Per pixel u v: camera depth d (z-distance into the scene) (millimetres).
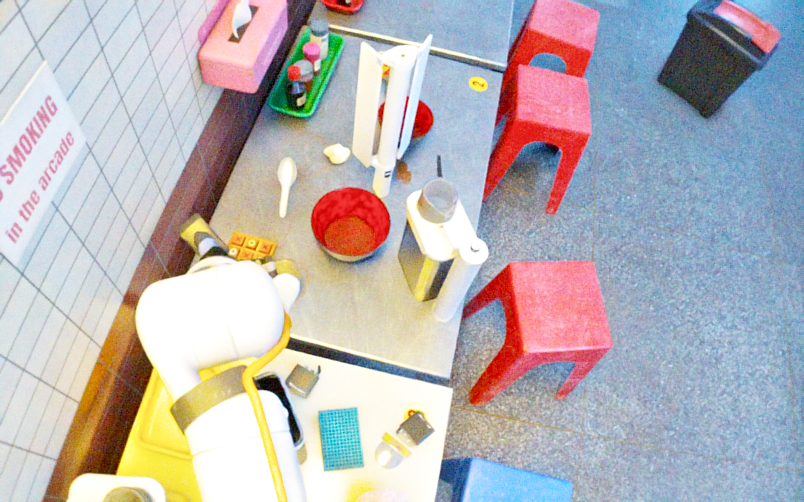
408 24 1635
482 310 2012
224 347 376
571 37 2101
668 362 1994
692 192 2401
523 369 1575
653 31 2927
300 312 1173
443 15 1674
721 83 2468
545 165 2364
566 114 1896
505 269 1606
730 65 2374
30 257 656
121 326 971
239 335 376
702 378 1977
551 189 2129
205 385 353
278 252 1233
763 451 1860
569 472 1767
